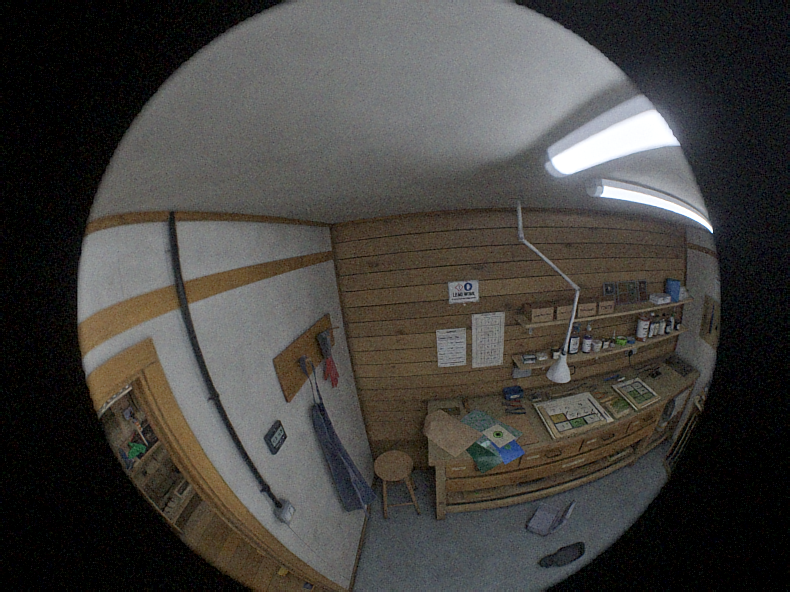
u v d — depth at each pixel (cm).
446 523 148.5
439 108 25.6
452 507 150.6
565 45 8.5
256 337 78.5
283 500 69.0
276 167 38.6
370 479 190.2
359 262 166.0
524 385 179.0
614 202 94.0
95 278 20.1
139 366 31.1
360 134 32.0
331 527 100.6
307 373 100.9
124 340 28.7
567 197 96.1
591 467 141.9
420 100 23.4
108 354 23.2
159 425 34.5
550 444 119.6
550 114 23.9
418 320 172.6
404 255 162.3
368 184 65.4
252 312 77.6
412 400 189.9
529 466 131.6
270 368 84.5
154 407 33.3
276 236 95.1
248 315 75.3
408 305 170.6
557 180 64.2
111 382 21.8
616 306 148.7
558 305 144.6
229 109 16.7
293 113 22.1
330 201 82.0
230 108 16.6
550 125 27.4
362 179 59.1
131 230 30.3
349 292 171.9
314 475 100.3
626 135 17.1
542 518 128.1
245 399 67.5
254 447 65.9
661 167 27.6
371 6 7.7
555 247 150.8
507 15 7.2
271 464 72.0
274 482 70.2
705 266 94.5
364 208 110.9
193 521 110.4
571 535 98.4
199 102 12.8
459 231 155.1
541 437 127.4
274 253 93.5
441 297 167.2
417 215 153.9
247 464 58.6
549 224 147.3
